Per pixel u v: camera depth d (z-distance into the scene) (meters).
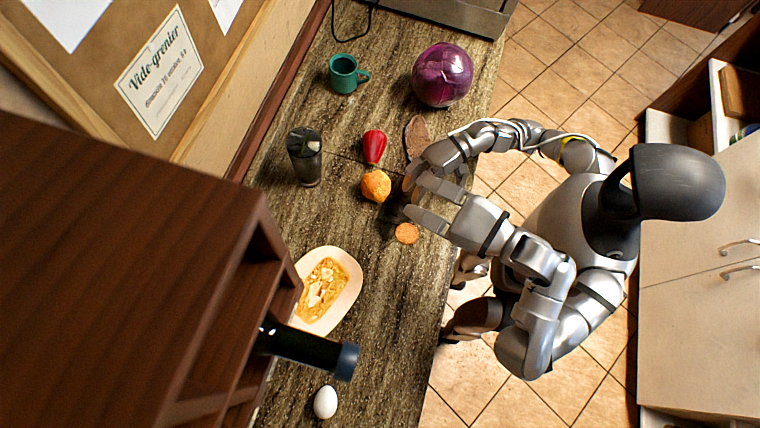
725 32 2.638
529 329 0.558
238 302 0.291
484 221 0.576
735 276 1.310
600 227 0.677
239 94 0.701
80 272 0.184
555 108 2.238
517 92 2.259
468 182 0.961
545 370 0.616
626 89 2.349
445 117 1.029
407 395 0.764
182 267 0.190
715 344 1.305
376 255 0.866
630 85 2.365
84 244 0.189
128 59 0.403
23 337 0.171
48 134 0.209
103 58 0.372
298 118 0.983
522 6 2.538
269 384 0.747
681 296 1.506
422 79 0.930
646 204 0.537
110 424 0.162
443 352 1.664
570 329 0.606
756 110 1.652
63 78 0.338
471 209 0.585
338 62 1.010
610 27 2.544
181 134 0.536
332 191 0.915
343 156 0.955
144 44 0.418
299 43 0.898
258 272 0.301
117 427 0.162
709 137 1.943
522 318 0.567
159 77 0.456
